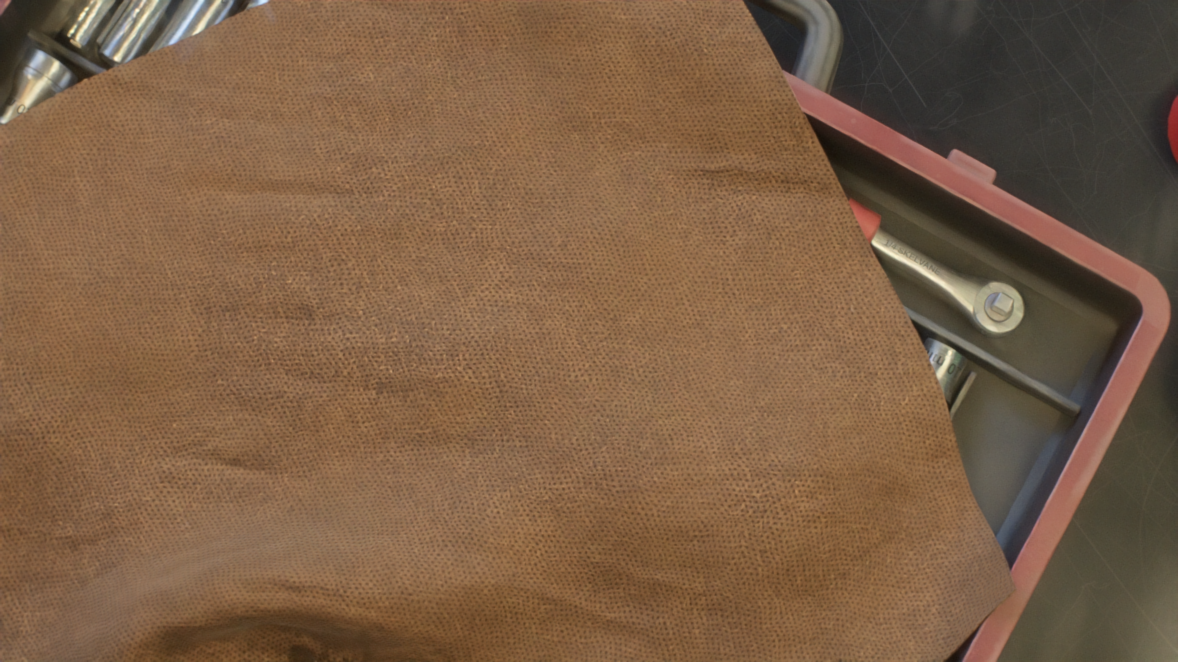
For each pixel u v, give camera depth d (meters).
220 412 0.687
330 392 0.683
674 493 0.657
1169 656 0.698
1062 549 0.709
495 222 0.694
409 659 0.662
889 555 0.675
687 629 0.665
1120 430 0.720
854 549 0.667
